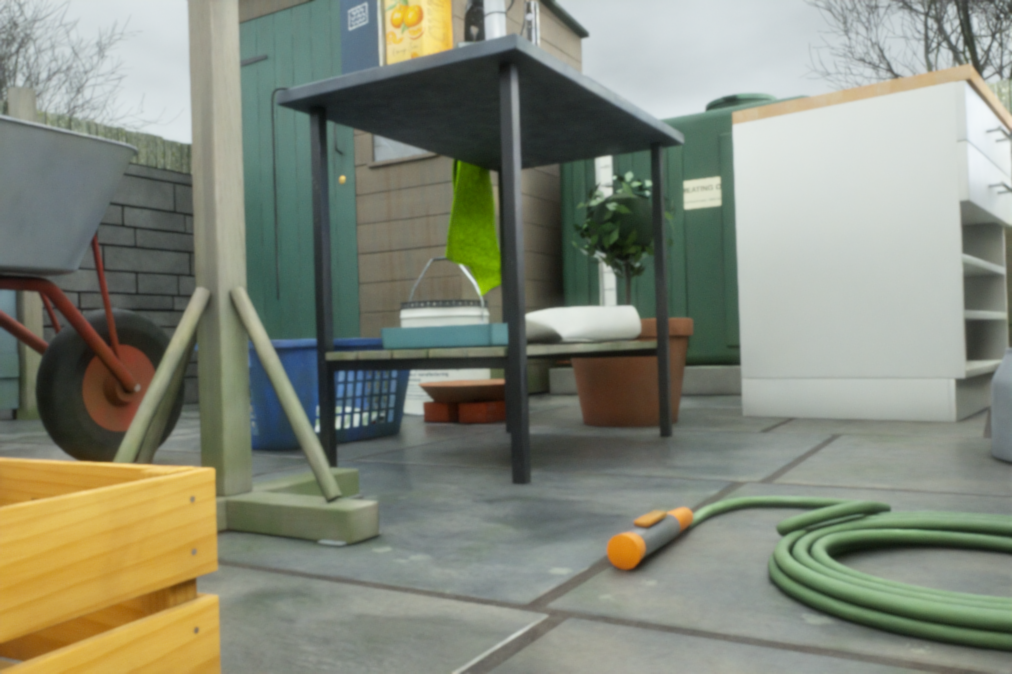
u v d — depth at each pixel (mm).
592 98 1705
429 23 1568
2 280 1475
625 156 3782
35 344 1776
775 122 2507
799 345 2472
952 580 821
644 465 1636
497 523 1151
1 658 692
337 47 3799
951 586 802
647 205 2445
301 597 835
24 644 630
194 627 535
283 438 2070
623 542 896
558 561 941
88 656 468
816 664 624
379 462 1818
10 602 430
